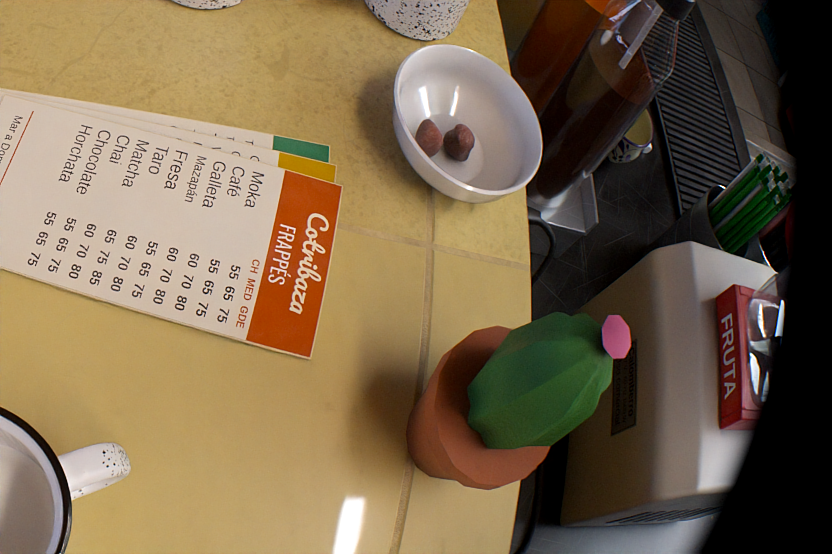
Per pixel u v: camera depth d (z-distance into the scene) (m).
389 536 0.278
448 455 0.241
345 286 0.351
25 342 0.351
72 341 0.350
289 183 0.380
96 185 0.389
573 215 0.483
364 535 0.281
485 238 0.354
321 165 0.386
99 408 0.331
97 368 0.341
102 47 0.447
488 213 0.362
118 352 0.345
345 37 0.439
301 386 0.326
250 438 0.315
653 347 0.332
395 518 0.283
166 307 0.349
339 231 0.367
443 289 0.342
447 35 0.427
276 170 0.385
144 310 0.350
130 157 0.397
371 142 0.395
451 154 0.376
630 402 0.342
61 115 0.415
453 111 0.395
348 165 0.388
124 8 0.463
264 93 0.419
